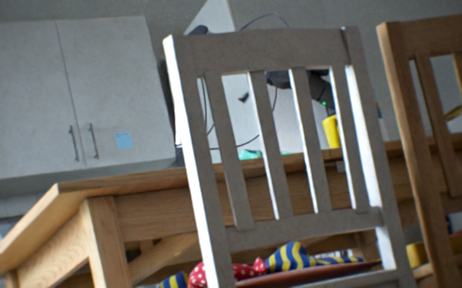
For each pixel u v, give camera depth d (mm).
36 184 4793
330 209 1934
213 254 1801
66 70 4853
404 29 2096
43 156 4670
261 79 1924
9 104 4684
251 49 1923
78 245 2170
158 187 2114
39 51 4828
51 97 4778
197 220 1835
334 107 2629
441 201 2045
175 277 2043
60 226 2245
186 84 1850
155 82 5022
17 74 4747
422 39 2099
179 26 5574
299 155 2211
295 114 6450
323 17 5985
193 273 1939
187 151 1844
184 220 2138
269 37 1947
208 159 1837
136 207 2104
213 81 1876
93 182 2003
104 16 5409
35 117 4715
